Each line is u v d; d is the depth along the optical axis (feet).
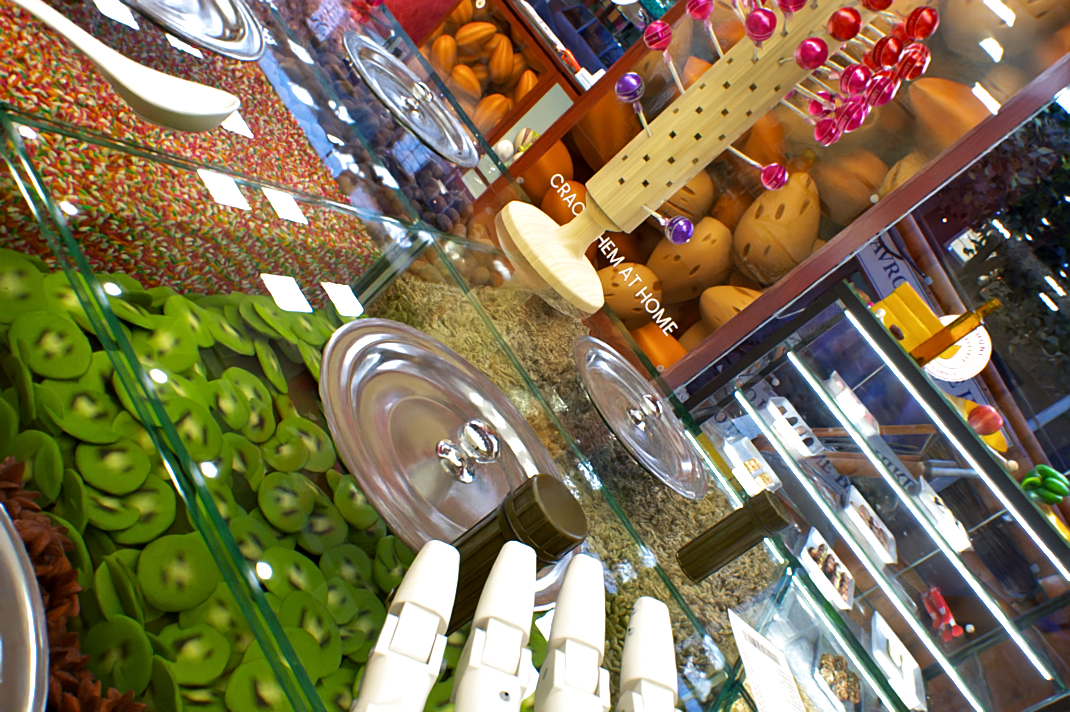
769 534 1.746
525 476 1.564
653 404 2.310
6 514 0.675
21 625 0.630
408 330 1.515
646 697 0.594
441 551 0.620
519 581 0.634
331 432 1.119
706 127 2.414
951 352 11.136
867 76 2.162
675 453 2.479
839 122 2.335
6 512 0.676
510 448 1.590
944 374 11.174
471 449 1.321
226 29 1.871
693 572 1.805
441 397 1.516
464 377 1.581
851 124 2.321
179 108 1.293
